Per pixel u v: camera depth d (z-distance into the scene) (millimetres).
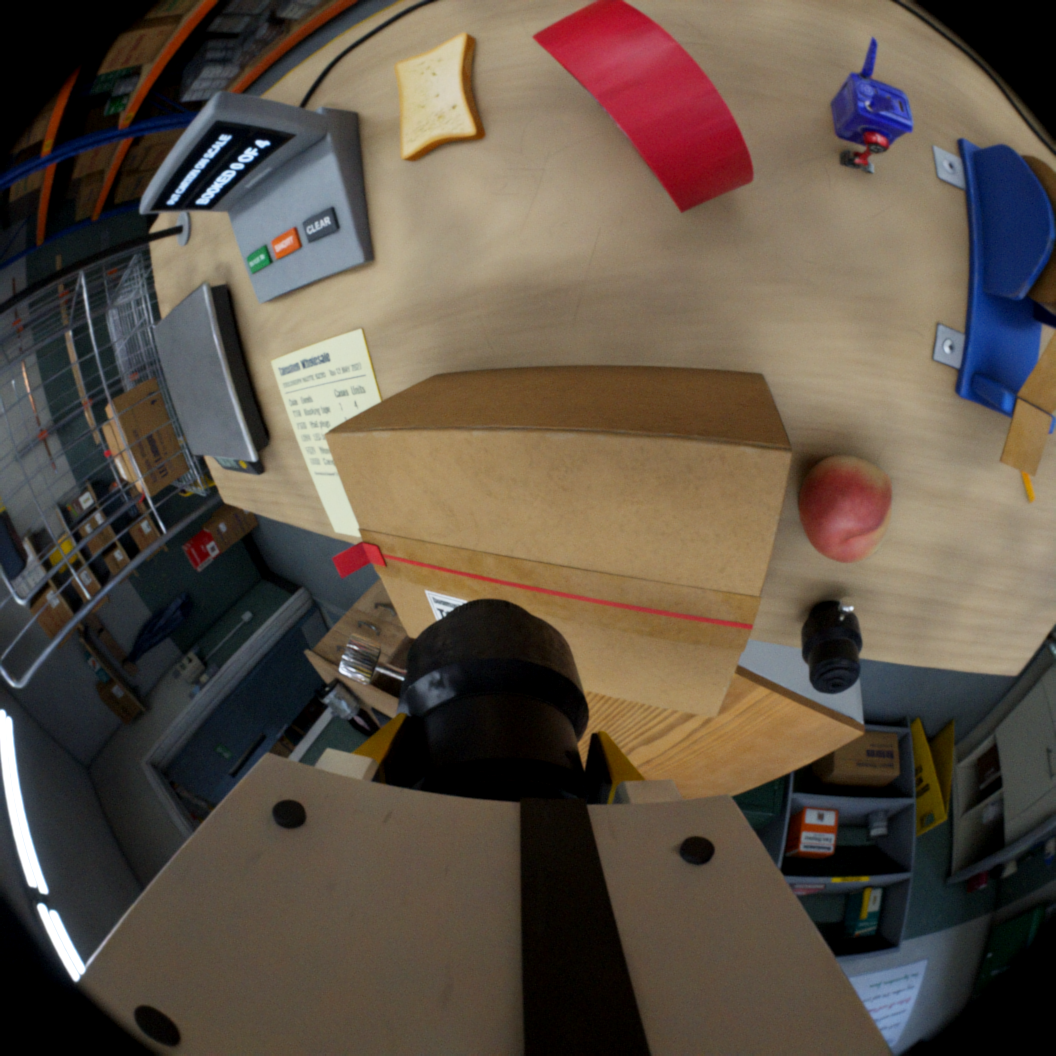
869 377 218
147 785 1441
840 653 277
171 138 743
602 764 97
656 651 255
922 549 258
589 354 310
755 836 51
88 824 816
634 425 189
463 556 278
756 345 249
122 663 1865
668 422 188
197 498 2516
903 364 197
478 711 101
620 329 287
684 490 184
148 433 686
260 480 662
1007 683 898
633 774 90
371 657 116
